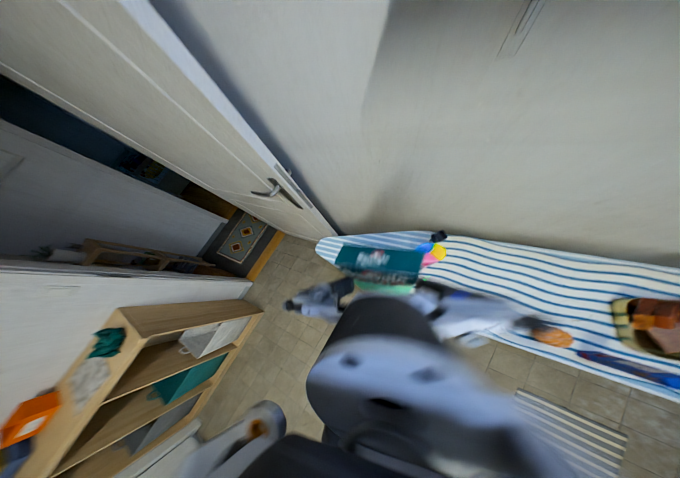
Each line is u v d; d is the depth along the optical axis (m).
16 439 0.714
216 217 2.123
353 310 0.072
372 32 0.214
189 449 1.264
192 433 1.365
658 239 0.377
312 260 1.613
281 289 1.617
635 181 0.279
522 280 0.389
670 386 0.217
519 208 0.426
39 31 0.268
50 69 0.363
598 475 0.731
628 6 0.148
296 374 1.301
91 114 0.526
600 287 0.344
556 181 0.325
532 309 0.367
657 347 0.293
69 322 0.795
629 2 0.146
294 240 1.774
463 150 0.326
